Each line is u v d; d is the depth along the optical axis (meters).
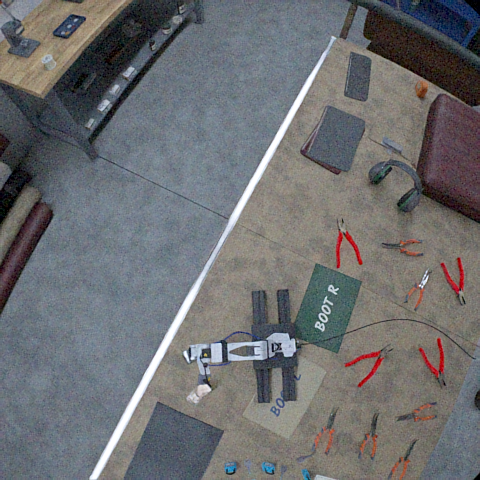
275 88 2.584
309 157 1.476
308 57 2.676
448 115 1.435
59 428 1.951
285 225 1.405
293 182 1.453
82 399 2.006
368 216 1.421
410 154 1.497
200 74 2.611
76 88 2.344
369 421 1.214
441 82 1.885
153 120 2.498
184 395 1.237
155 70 2.621
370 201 1.438
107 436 1.952
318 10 2.840
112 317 2.141
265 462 1.173
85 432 1.952
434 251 1.386
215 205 2.335
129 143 2.448
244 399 1.237
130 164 2.406
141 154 2.426
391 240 1.396
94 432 1.955
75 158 2.417
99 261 2.230
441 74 1.830
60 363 2.059
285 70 2.633
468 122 1.417
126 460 1.168
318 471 1.166
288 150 1.491
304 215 1.417
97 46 2.544
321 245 1.387
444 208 1.437
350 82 1.589
